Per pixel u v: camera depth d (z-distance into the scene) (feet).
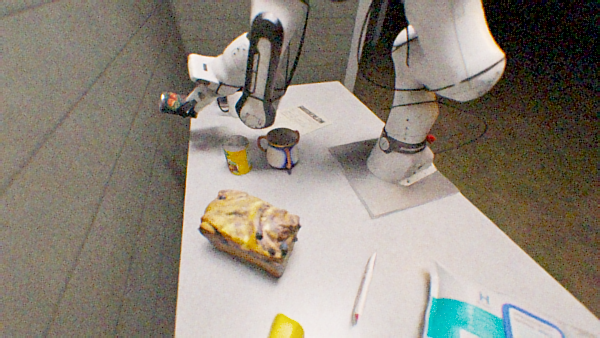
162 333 1.845
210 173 2.159
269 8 1.167
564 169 6.427
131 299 1.536
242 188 2.035
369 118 3.080
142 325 1.597
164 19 4.440
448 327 1.155
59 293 1.025
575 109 9.428
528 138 7.573
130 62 2.361
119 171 1.722
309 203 1.942
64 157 1.220
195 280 1.439
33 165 1.031
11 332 0.810
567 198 5.583
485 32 1.171
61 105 1.278
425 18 1.183
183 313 1.304
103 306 1.271
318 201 1.963
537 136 7.694
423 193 2.021
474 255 1.652
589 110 9.417
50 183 1.099
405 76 1.629
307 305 1.362
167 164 2.829
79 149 1.346
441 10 1.122
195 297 1.367
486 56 1.157
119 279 1.456
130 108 2.134
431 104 1.680
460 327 1.137
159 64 3.421
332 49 7.512
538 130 7.999
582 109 9.459
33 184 1.012
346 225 1.794
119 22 2.300
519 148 7.110
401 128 1.769
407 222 1.842
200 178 2.104
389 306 1.378
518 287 1.497
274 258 1.204
